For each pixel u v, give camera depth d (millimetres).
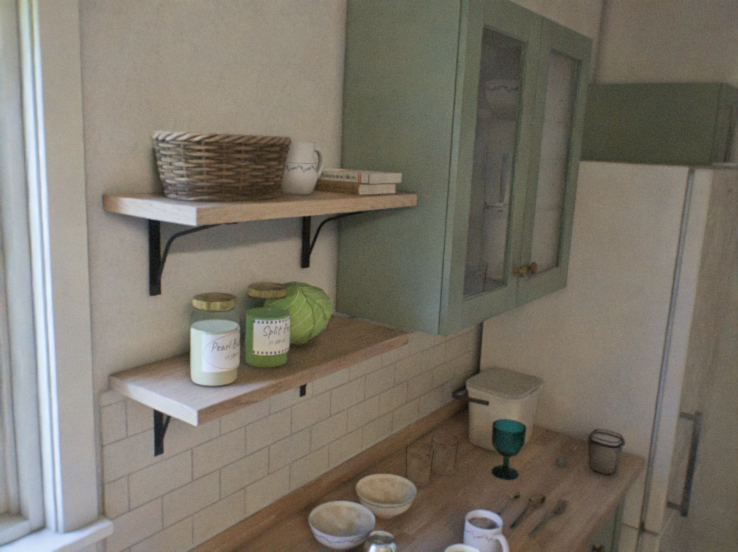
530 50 1653
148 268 1230
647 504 2103
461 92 1417
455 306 1539
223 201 1092
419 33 1457
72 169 1066
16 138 1034
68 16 1023
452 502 1757
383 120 1542
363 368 1836
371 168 1579
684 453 2237
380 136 1552
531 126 1728
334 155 1611
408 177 1522
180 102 1231
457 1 1394
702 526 2982
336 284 1695
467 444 2104
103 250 1150
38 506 1158
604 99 2700
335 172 1407
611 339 2097
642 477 2097
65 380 1112
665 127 2580
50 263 1062
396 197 1417
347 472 1833
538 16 1660
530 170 1766
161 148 1069
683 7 2755
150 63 1168
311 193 1325
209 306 1126
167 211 1032
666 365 2019
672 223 1947
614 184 2029
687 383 2067
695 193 1901
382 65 1524
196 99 1259
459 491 1815
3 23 993
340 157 1631
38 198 1044
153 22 1161
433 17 1432
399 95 1507
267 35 1378
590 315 2127
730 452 2873
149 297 1242
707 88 2478
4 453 1146
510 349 2308
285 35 1419
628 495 2131
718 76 2713
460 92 1419
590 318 2128
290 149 1283
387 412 1975
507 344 2312
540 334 2235
